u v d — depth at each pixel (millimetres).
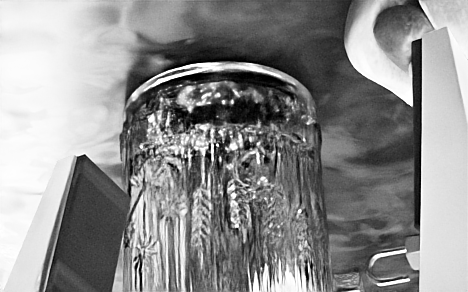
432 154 127
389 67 373
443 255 116
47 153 501
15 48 418
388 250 622
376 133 501
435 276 114
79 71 437
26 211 558
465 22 346
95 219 168
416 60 141
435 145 128
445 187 122
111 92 454
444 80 135
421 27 353
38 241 161
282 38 424
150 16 405
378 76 372
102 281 165
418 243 614
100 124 478
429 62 139
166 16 405
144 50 426
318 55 436
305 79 453
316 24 416
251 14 407
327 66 444
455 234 117
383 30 358
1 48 418
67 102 459
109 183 174
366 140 507
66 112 467
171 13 404
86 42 418
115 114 471
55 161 508
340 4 404
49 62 429
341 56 438
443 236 118
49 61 429
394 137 505
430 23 356
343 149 514
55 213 163
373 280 618
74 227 163
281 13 408
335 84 458
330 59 440
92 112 468
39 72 436
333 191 556
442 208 120
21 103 457
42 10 396
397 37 354
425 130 131
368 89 463
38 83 443
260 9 405
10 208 554
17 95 451
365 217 590
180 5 399
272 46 428
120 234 173
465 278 112
